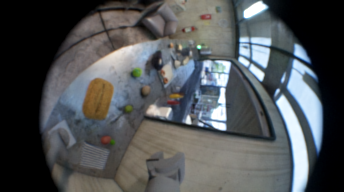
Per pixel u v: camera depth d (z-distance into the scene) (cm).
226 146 39.0
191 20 103.9
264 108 42.4
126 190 30.7
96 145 27.5
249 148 33.4
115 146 41.5
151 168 12.0
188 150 43.3
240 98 96.7
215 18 77.6
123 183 34.0
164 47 67.4
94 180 18.0
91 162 21.6
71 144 10.8
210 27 110.2
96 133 28.0
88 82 18.4
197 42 168.5
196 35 147.7
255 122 53.2
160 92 84.4
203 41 159.5
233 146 37.7
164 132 54.6
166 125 58.0
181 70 124.6
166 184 9.0
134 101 54.4
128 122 52.1
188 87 460.1
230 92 155.6
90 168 19.7
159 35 101.2
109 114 36.2
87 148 20.8
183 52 106.1
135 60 43.2
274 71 37.2
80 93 15.6
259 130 44.6
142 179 36.0
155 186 8.2
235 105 117.8
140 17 56.0
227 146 38.8
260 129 43.4
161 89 84.9
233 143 38.7
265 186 15.2
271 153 24.8
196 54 162.0
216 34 124.2
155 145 49.6
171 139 50.1
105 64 24.1
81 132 18.3
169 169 13.0
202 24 108.6
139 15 49.8
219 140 42.4
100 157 28.7
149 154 46.3
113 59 27.4
